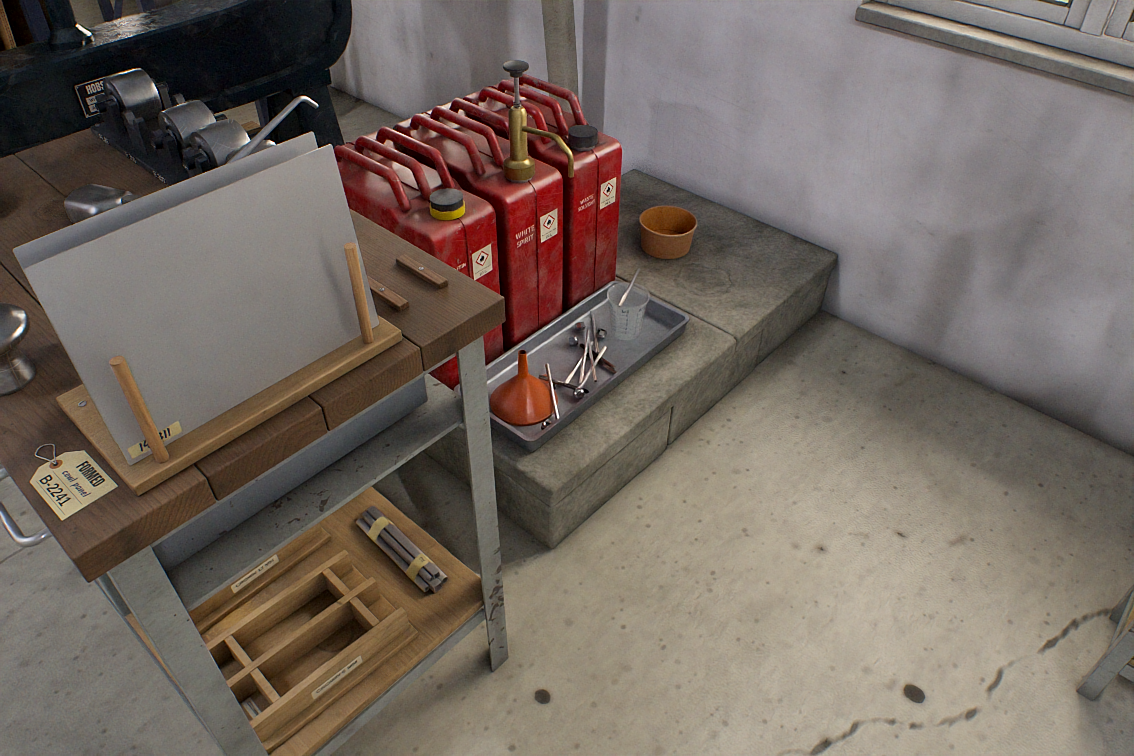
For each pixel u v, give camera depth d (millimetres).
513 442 1603
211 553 871
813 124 1995
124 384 653
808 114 1991
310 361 819
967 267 1903
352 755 1326
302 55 2015
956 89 1721
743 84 2074
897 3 1758
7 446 748
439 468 1804
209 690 888
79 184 1129
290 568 1340
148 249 659
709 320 1905
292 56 1996
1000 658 1463
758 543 1658
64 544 666
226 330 738
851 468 1813
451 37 2747
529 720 1375
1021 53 1577
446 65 2838
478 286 946
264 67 1955
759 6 1936
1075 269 1733
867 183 1974
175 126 1093
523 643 1485
